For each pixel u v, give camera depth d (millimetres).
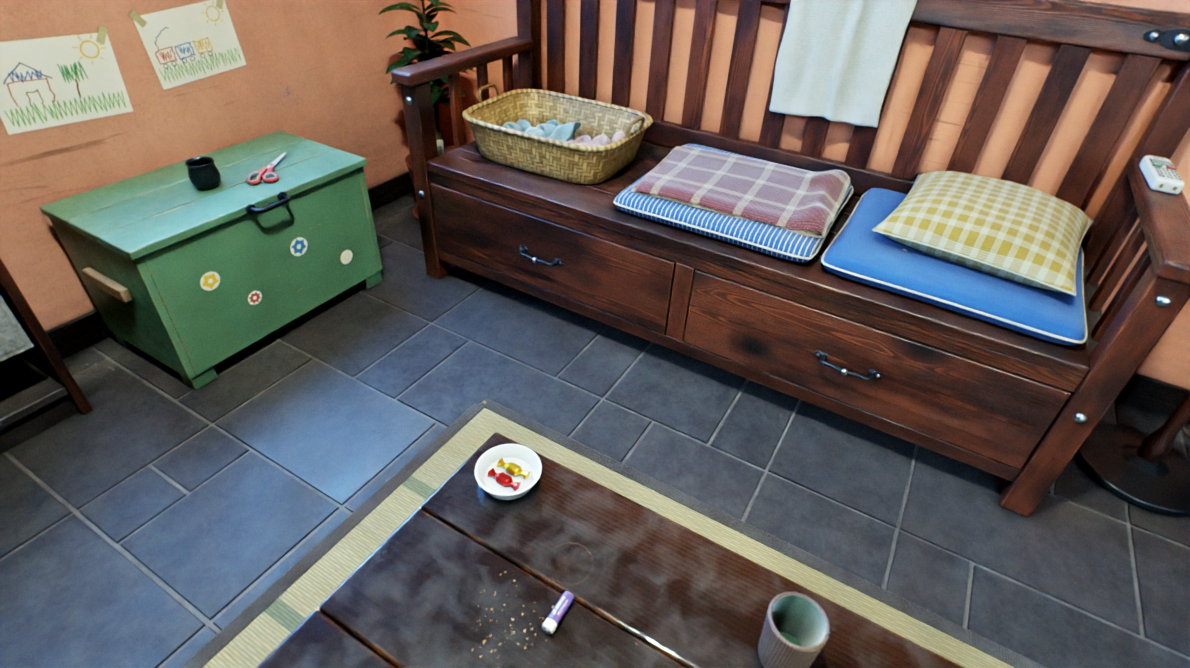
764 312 1492
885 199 1635
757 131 1900
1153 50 1322
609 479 1427
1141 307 1087
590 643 703
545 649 695
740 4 1698
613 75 1994
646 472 1455
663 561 790
